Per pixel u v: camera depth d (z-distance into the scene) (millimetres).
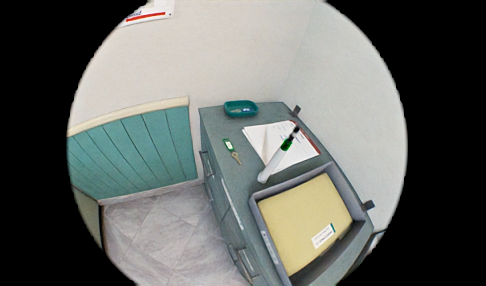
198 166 1004
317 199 349
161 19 246
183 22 287
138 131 529
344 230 284
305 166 447
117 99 373
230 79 546
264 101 739
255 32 400
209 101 596
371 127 322
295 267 217
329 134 511
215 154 413
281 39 453
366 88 301
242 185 362
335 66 387
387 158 272
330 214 319
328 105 481
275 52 503
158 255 737
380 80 238
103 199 783
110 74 289
